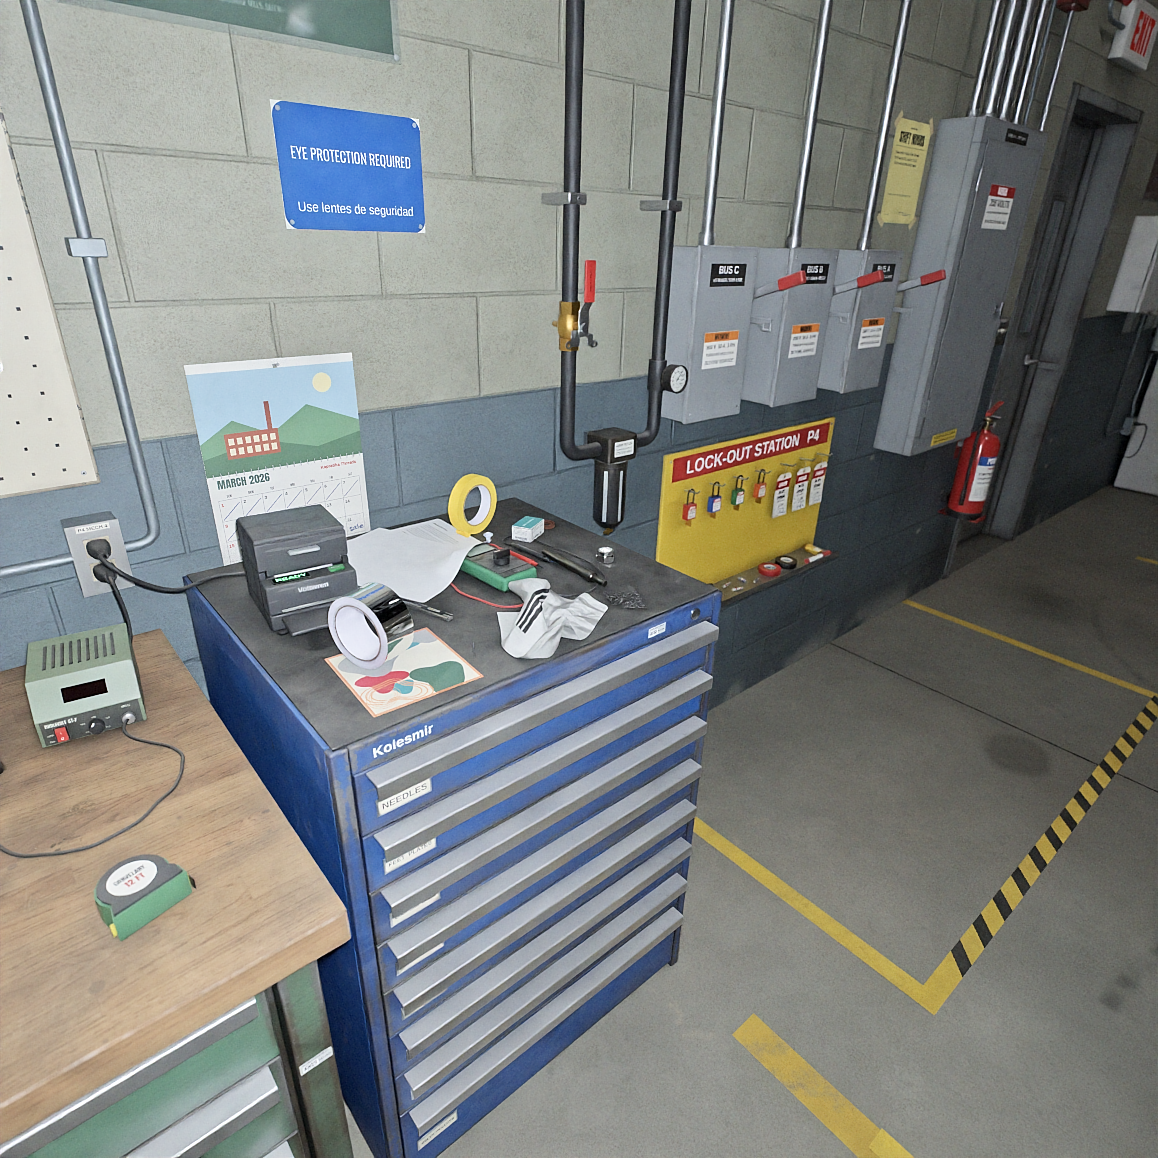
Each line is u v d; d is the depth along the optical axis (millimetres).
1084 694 2776
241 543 1097
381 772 858
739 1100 1430
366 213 1251
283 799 1064
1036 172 2537
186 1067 727
